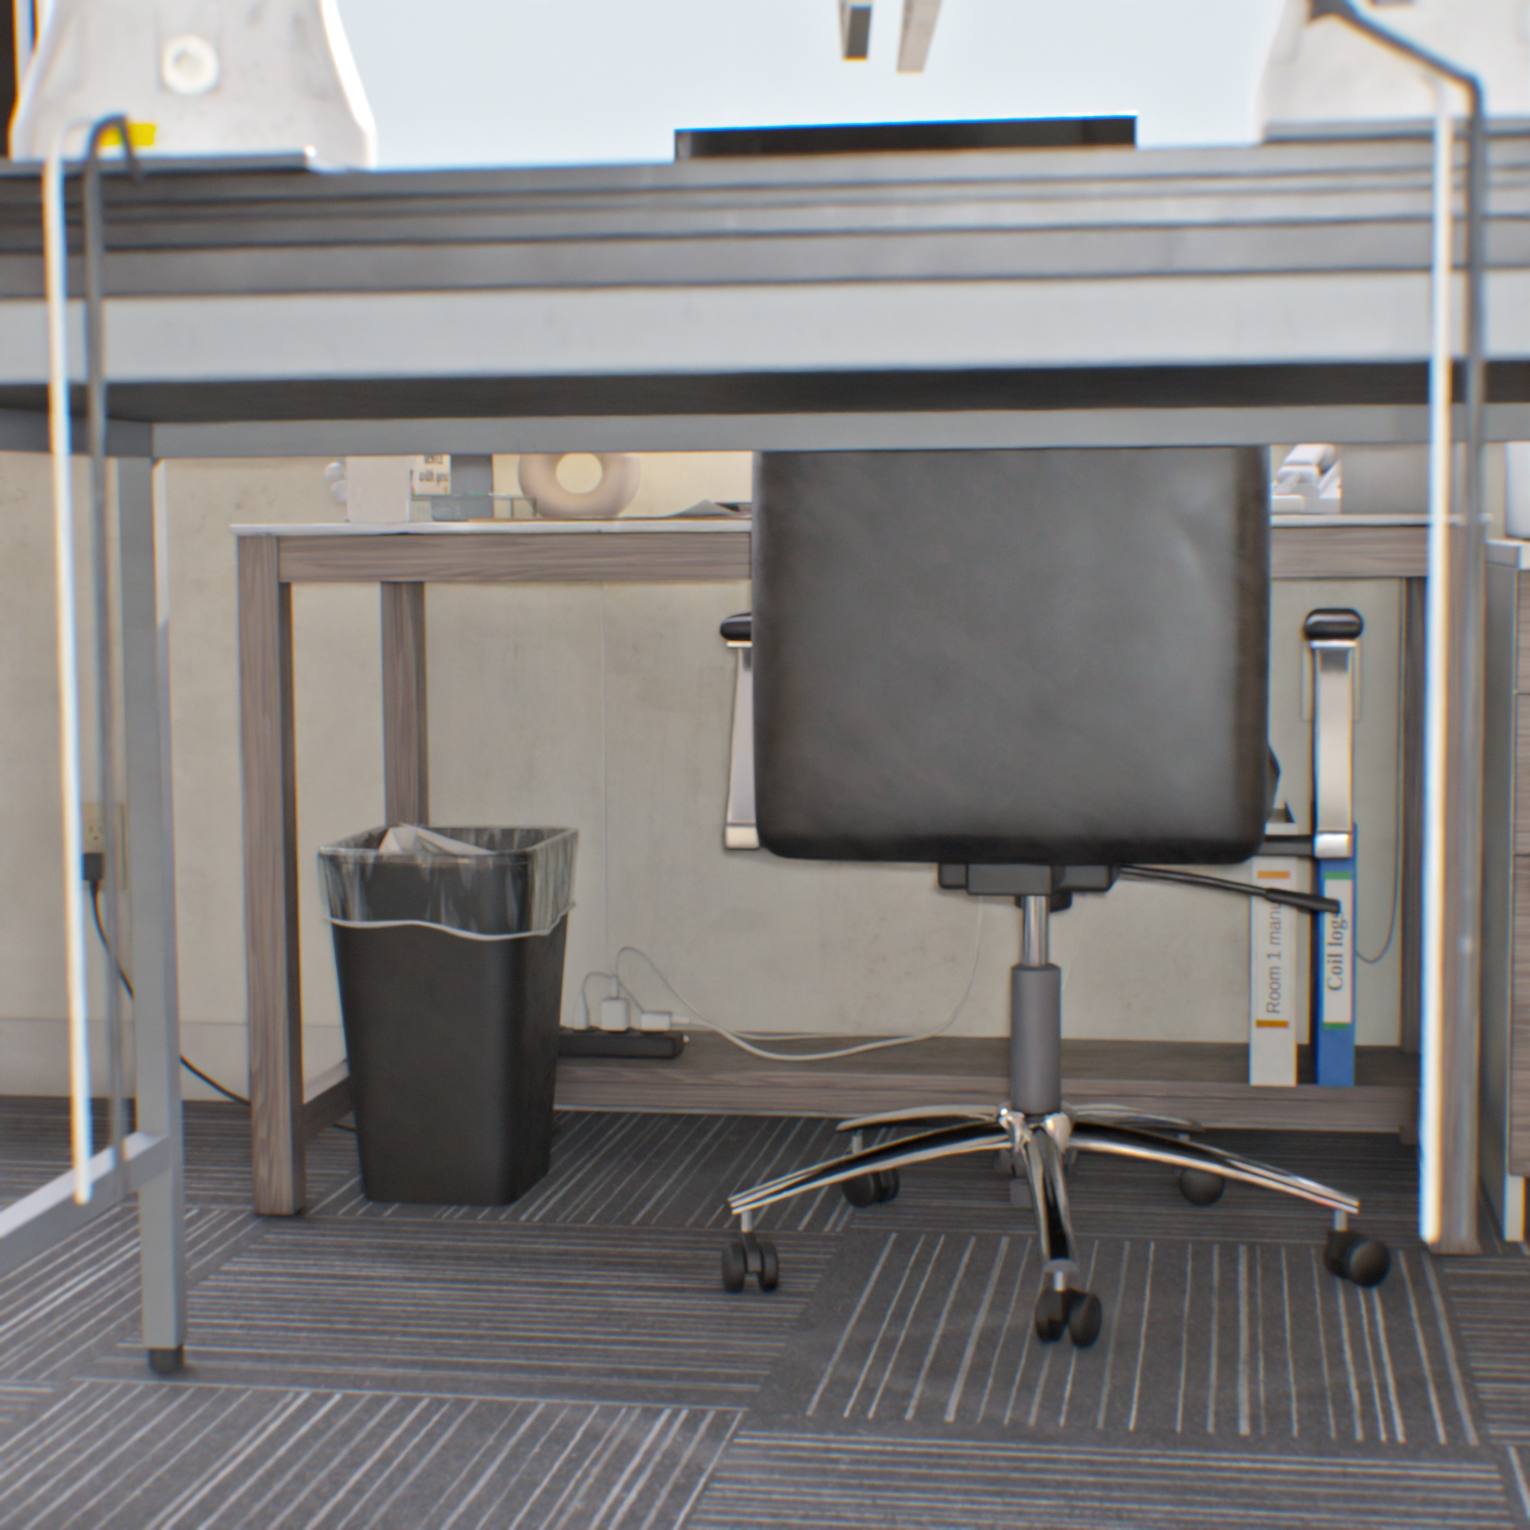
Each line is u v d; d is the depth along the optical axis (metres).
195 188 1.117
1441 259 0.986
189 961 3.663
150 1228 2.483
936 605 2.510
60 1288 2.766
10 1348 2.565
